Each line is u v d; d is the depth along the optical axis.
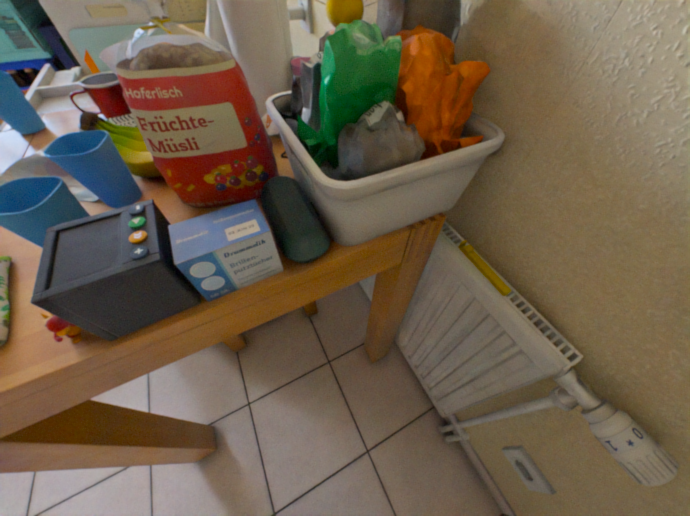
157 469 0.778
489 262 0.463
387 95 0.296
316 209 0.397
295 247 0.319
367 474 0.783
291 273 0.343
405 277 0.520
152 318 0.284
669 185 0.237
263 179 0.409
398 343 0.879
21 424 0.297
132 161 0.430
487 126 0.359
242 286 0.324
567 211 0.320
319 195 0.327
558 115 0.294
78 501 0.731
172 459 0.657
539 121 0.313
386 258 0.428
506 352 0.430
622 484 0.382
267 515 0.724
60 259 0.236
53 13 0.814
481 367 0.508
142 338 0.288
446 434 0.844
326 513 0.729
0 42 1.251
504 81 0.333
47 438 0.348
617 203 0.274
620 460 0.308
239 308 0.334
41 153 0.454
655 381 0.300
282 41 0.536
